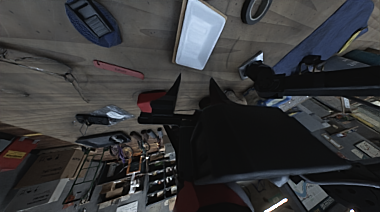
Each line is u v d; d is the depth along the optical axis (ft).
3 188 4.956
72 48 0.596
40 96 0.800
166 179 13.217
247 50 0.915
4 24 0.463
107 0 0.478
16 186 5.196
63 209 7.590
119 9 0.511
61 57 0.620
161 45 0.702
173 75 0.948
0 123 3.903
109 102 1.039
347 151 7.547
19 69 0.619
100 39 0.538
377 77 0.483
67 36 0.548
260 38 0.845
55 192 5.484
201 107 1.390
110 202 11.294
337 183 0.446
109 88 0.895
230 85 1.312
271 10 0.686
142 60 0.758
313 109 8.726
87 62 0.678
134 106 1.193
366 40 1.217
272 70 0.875
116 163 7.031
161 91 1.090
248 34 0.789
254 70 0.965
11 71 0.618
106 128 1.458
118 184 12.736
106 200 11.579
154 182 12.688
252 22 0.670
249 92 1.439
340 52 1.261
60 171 5.928
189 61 0.738
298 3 0.691
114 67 0.736
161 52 0.742
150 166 14.770
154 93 1.022
